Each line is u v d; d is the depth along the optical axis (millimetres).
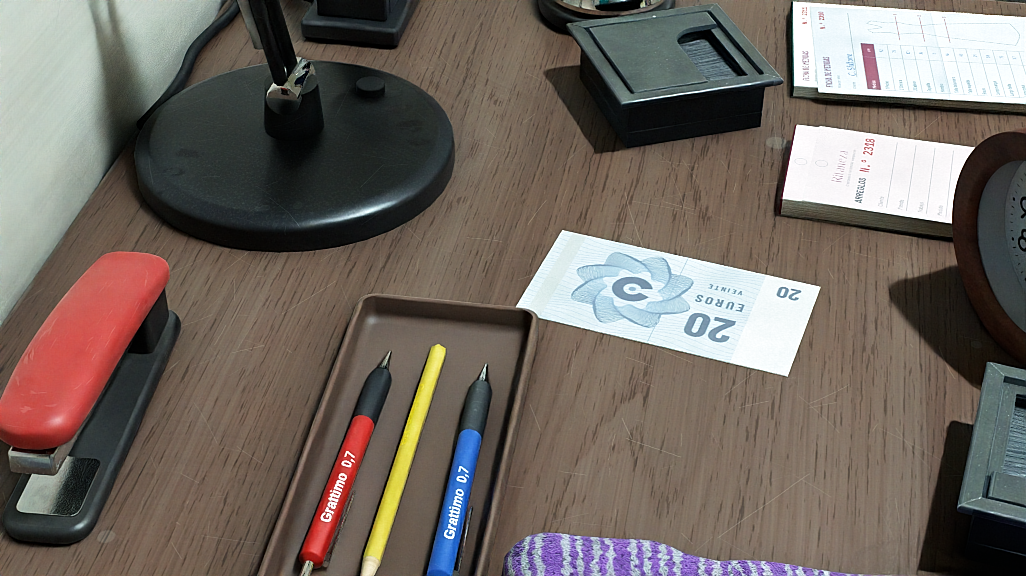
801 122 925
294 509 666
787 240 833
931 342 769
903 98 938
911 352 763
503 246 826
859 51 973
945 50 975
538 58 980
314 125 863
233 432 714
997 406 681
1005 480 646
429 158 858
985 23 1003
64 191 835
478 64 973
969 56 970
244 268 809
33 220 803
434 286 799
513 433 693
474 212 850
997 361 759
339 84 914
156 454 702
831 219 845
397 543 658
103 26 860
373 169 846
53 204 824
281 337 767
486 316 764
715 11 958
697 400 734
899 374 750
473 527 666
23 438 633
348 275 806
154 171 846
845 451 709
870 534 669
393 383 737
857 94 933
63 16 810
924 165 869
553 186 870
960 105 936
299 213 817
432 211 850
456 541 648
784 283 804
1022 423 688
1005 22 1004
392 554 654
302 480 675
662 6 1006
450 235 834
